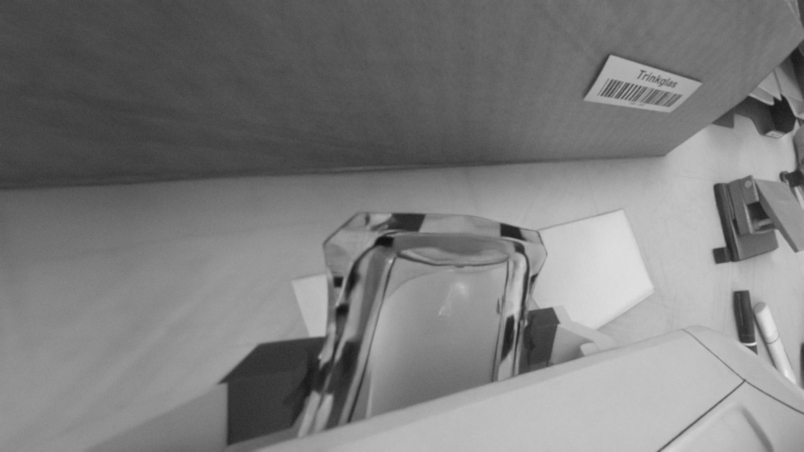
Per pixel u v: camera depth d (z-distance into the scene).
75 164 0.068
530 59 0.085
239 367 0.056
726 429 0.068
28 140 0.059
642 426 0.060
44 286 0.068
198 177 0.084
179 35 0.051
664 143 0.212
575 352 0.098
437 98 0.088
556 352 0.102
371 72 0.071
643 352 0.085
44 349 0.066
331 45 0.062
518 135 0.127
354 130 0.089
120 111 0.060
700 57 0.114
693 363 0.087
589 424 0.057
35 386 0.065
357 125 0.087
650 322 0.195
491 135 0.119
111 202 0.075
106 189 0.075
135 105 0.060
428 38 0.067
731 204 0.284
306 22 0.056
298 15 0.054
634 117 0.149
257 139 0.079
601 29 0.082
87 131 0.062
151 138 0.068
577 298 0.160
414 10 0.060
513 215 0.148
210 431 0.052
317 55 0.063
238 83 0.063
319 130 0.084
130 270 0.075
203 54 0.055
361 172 0.111
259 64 0.060
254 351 0.061
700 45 0.106
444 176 0.130
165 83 0.058
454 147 0.118
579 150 0.168
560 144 0.151
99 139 0.064
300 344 0.065
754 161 0.392
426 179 0.125
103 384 0.070
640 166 0.225
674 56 0.107
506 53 0.080
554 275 0.154
